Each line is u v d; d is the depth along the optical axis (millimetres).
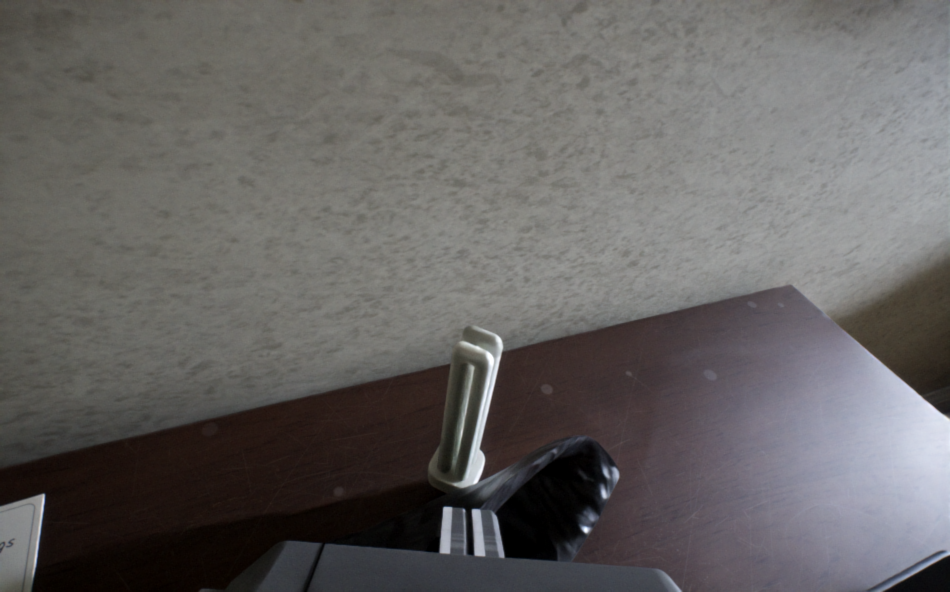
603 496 369
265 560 115
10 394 353
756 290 631
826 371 510
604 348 502
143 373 381
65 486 361
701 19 341
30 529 339
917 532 400
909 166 558
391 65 291
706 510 395
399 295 420
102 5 229
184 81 260
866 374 513
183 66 255
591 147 383
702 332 531
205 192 304
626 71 348
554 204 410
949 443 463
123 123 264
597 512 364
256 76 270
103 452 381
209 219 316
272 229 337
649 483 406
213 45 254
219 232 325
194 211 309
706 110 398
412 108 313
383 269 394
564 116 356
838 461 438
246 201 317
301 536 353
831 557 379
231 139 288
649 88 365
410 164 340
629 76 352
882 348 968
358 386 444
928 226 676
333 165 321
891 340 953
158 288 337
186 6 239
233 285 356
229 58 260
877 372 516
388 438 412
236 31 253
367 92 297
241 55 261
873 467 437
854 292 741
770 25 364
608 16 316
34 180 268
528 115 345
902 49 428
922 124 512
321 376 454
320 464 391
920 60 446
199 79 262
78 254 302
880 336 916
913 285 802
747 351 518
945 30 431
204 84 264
